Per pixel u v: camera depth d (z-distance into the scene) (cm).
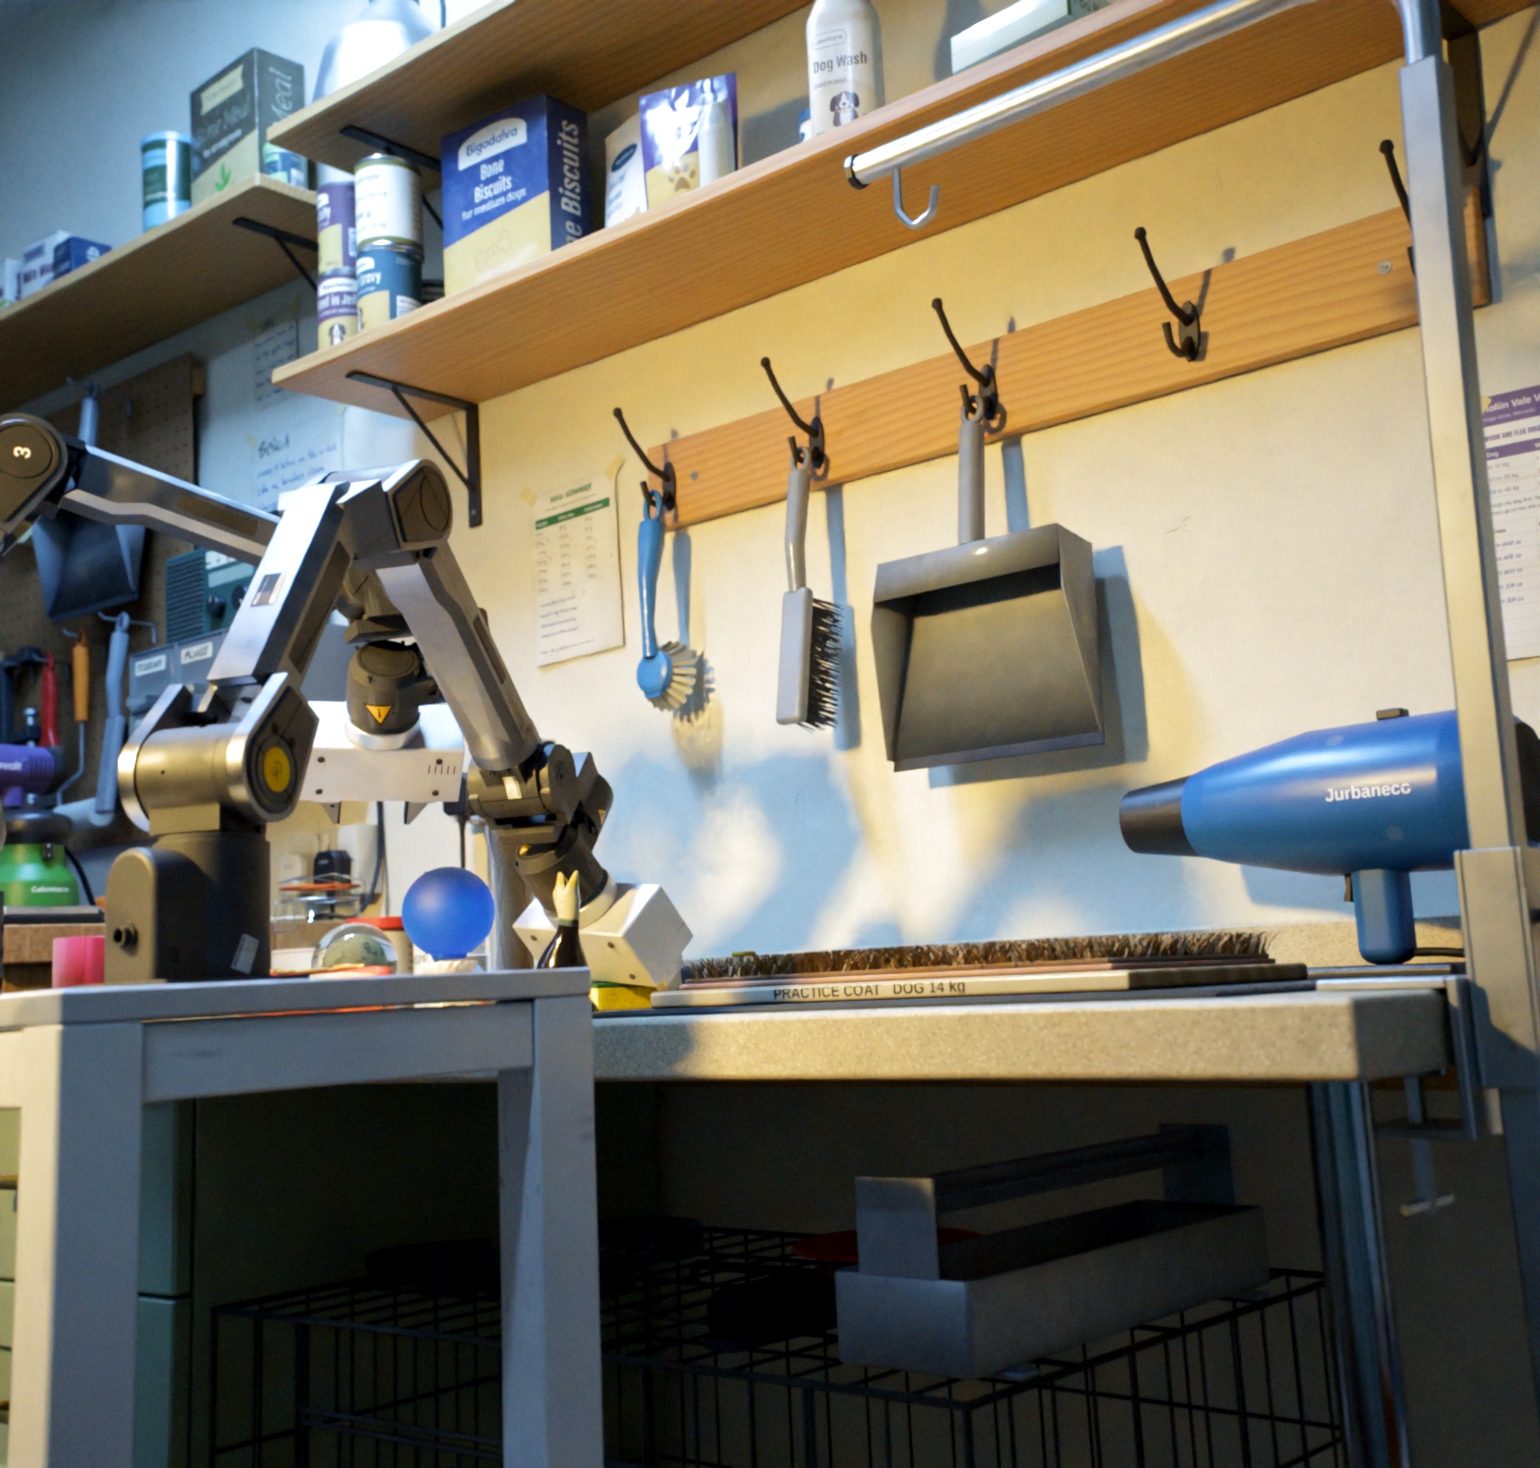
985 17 181.0
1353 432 152.6
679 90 187.2
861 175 126.4
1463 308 98.6
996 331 176.9
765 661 193.2
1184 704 160.7
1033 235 175.0
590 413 214.1
